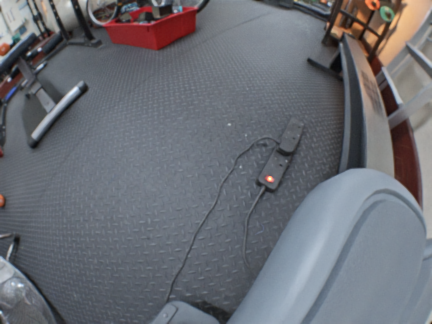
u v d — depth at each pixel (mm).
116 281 298
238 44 774
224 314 273
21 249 269
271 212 392
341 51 466
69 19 878
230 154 464
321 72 700
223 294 300
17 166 427
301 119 531
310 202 65
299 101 574
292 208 395
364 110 202
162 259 337
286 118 530
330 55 842
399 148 375
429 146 206
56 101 602
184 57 697
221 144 478
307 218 57
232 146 476
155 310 271
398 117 329
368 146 166
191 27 816
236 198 409
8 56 168
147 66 670
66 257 305
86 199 393
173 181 427
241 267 331
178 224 378
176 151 467
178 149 470
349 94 310
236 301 290
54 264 284
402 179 314
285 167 415
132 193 409
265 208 397
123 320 242
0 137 448
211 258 342
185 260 339
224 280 317
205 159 457
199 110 536
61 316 189
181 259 339
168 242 357
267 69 663
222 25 931
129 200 400
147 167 444
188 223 380
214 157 460
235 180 430
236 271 327
